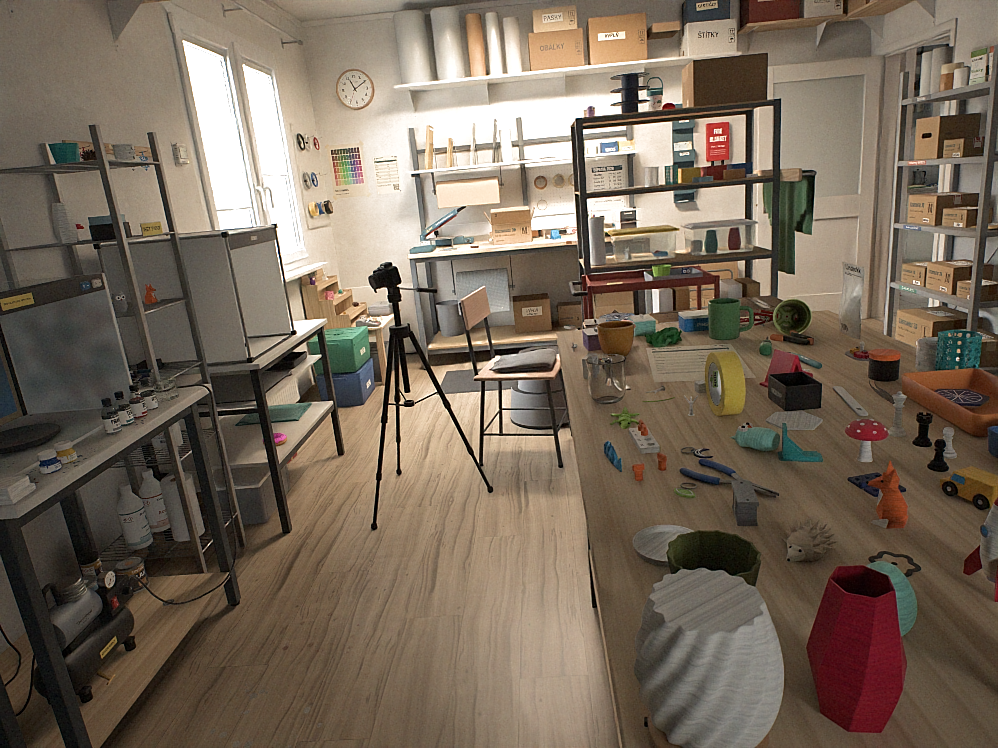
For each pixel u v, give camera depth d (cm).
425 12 513.6
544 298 567.3
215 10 377.2
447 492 307.0
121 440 169.4
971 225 368.8
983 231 343.9
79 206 251.5
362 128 540.3
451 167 517.1
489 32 499.2
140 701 191.8
